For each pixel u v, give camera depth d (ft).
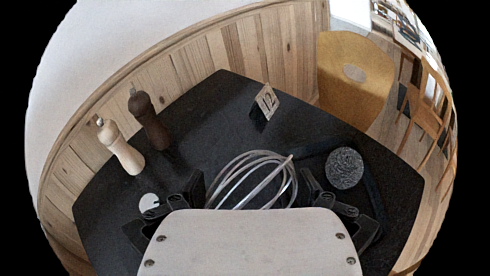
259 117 1.438
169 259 0.206
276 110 1.455
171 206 0.382
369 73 1.674
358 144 1.062
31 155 0.553
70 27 0.557
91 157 1.420
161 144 1.360
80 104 1.155
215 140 1.373
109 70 1.264
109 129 0.988
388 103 4.488
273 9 2.206
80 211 1.135
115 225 1.047
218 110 1.561
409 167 0.919
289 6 2.380
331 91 2.208
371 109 1.902
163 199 1.145
